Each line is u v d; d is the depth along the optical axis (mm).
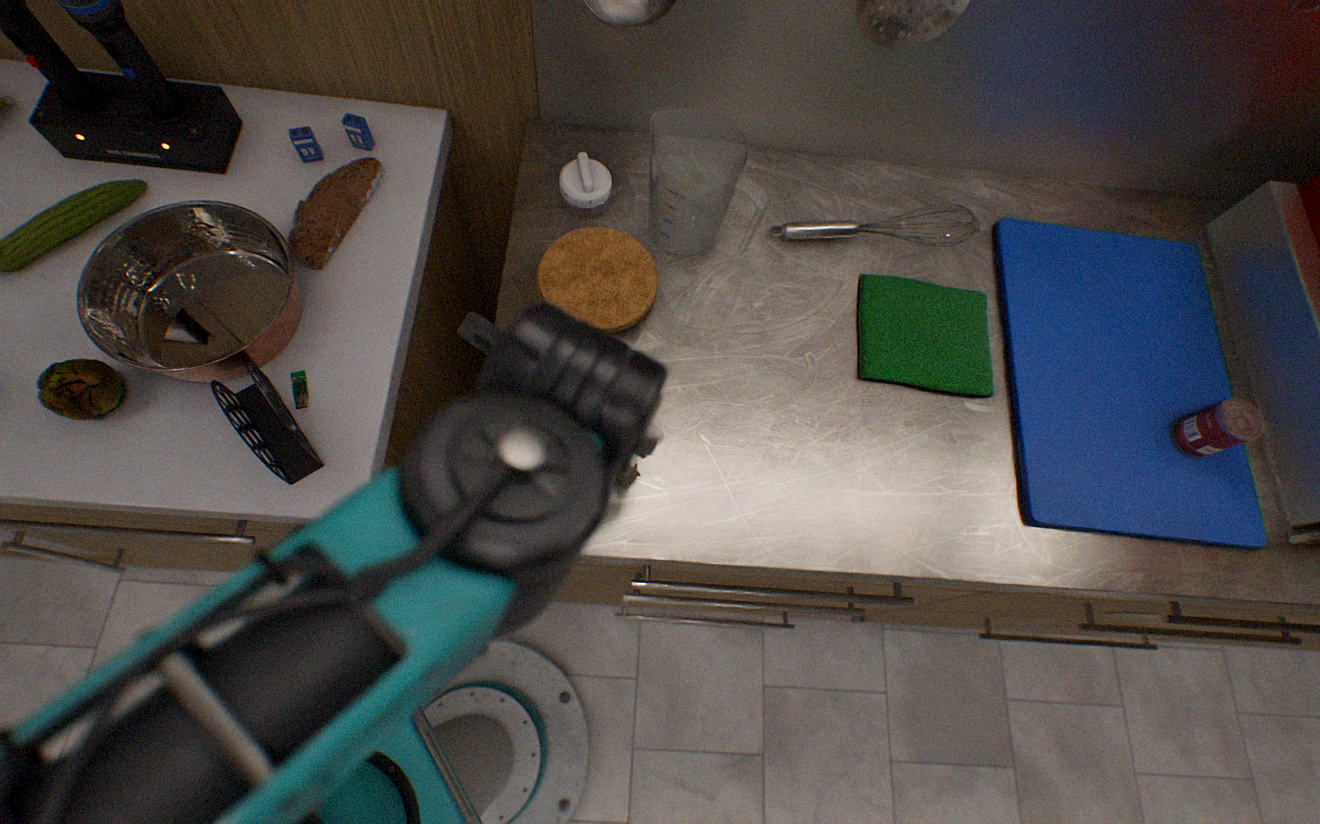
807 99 895
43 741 183
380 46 858
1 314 783
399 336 822
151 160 857
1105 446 844
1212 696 1685
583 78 883
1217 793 1605
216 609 202
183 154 843
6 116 877
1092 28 779
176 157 849
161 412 761
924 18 701
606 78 881
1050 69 833
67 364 702
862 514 797
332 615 213
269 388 745
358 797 599
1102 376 880
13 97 888
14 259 786
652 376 299
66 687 1457
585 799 1476
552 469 241
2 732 174
